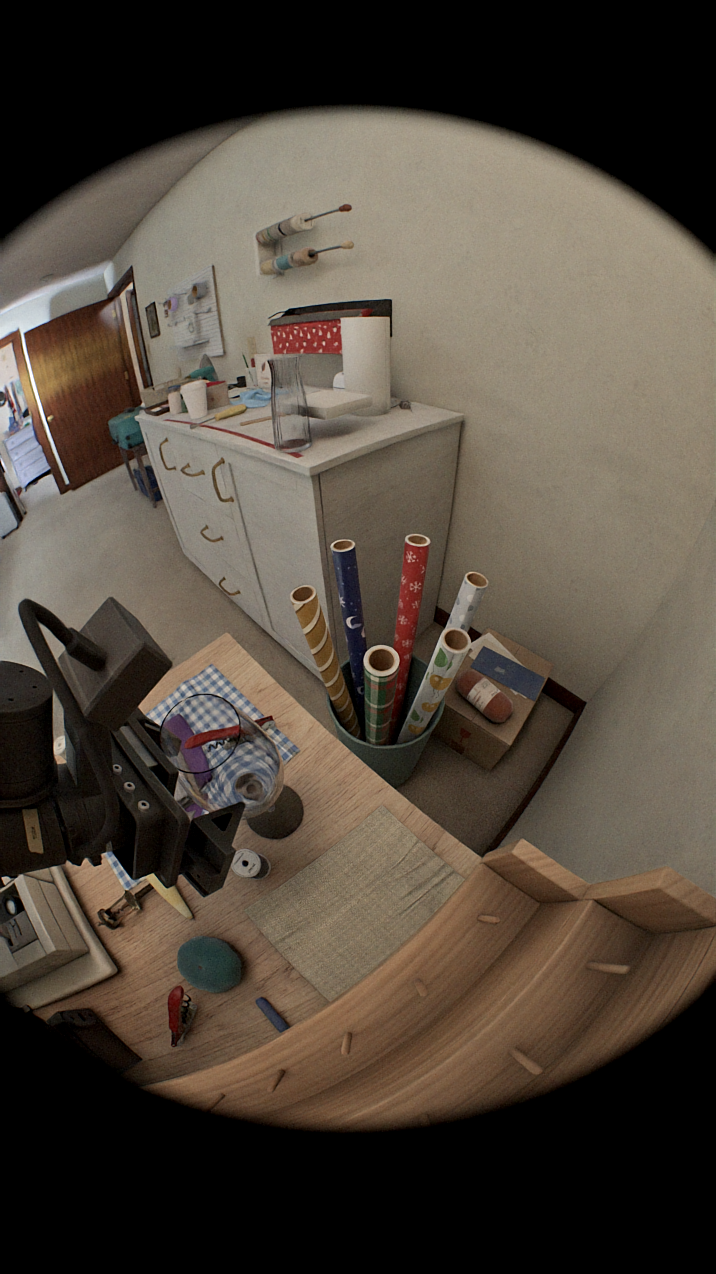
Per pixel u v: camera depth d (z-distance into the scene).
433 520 1.106
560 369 0.636
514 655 1.152
